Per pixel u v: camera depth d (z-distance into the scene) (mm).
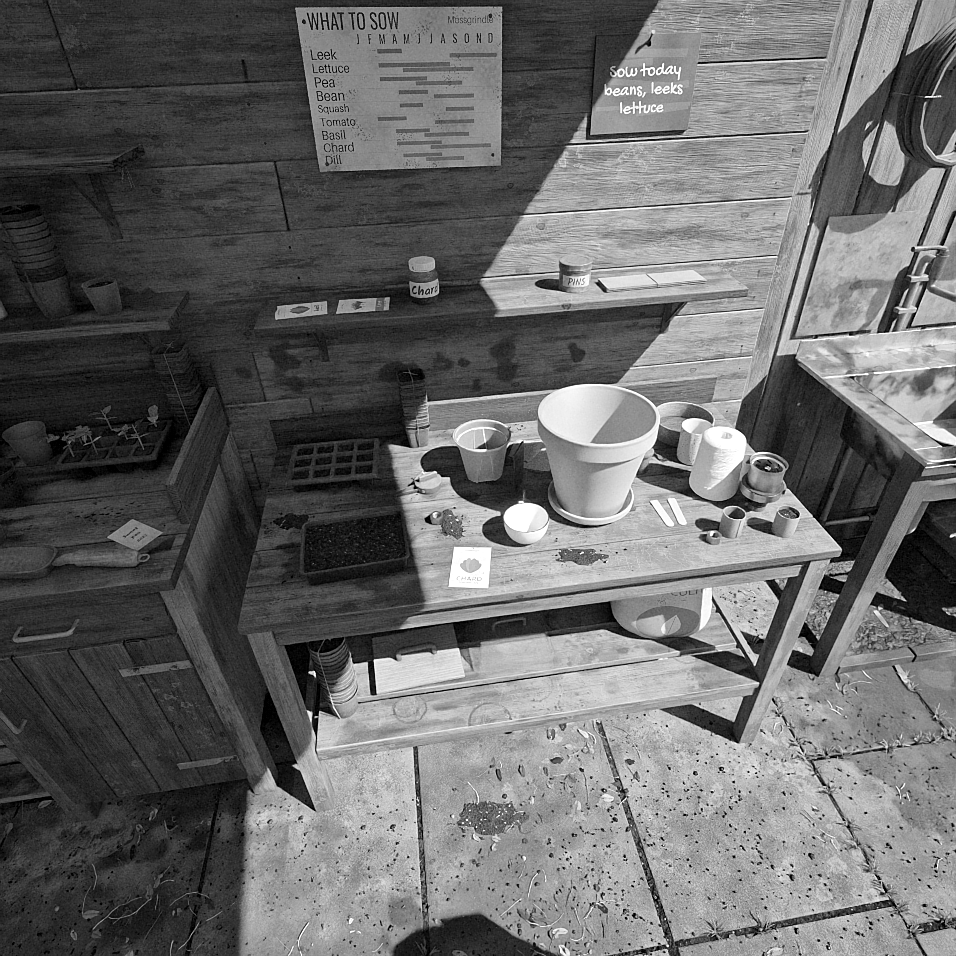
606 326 1749
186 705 1488
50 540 1332
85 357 1584
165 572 1244
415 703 1667
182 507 1335
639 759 1835
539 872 1598
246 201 1428
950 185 1749
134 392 1623
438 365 1743
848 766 1802
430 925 1513
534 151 1457
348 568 1312
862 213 1761
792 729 1900
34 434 1587
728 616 1905
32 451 1537
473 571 1358
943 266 1789
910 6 1477
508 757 1851
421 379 1654
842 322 1952
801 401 1989
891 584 2324
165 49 1247
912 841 1636
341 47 1281
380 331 1659
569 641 1817
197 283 1519
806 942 1465
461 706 1656
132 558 1238
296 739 1519
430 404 1778
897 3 1469
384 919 1526
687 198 1574
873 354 1978
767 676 1667
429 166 1436
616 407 1489
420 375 1668
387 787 1789
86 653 1338
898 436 1599
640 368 1847
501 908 1538
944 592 2324
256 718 1811
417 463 1700
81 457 1496
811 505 2421
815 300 1892
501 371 1784
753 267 1709
